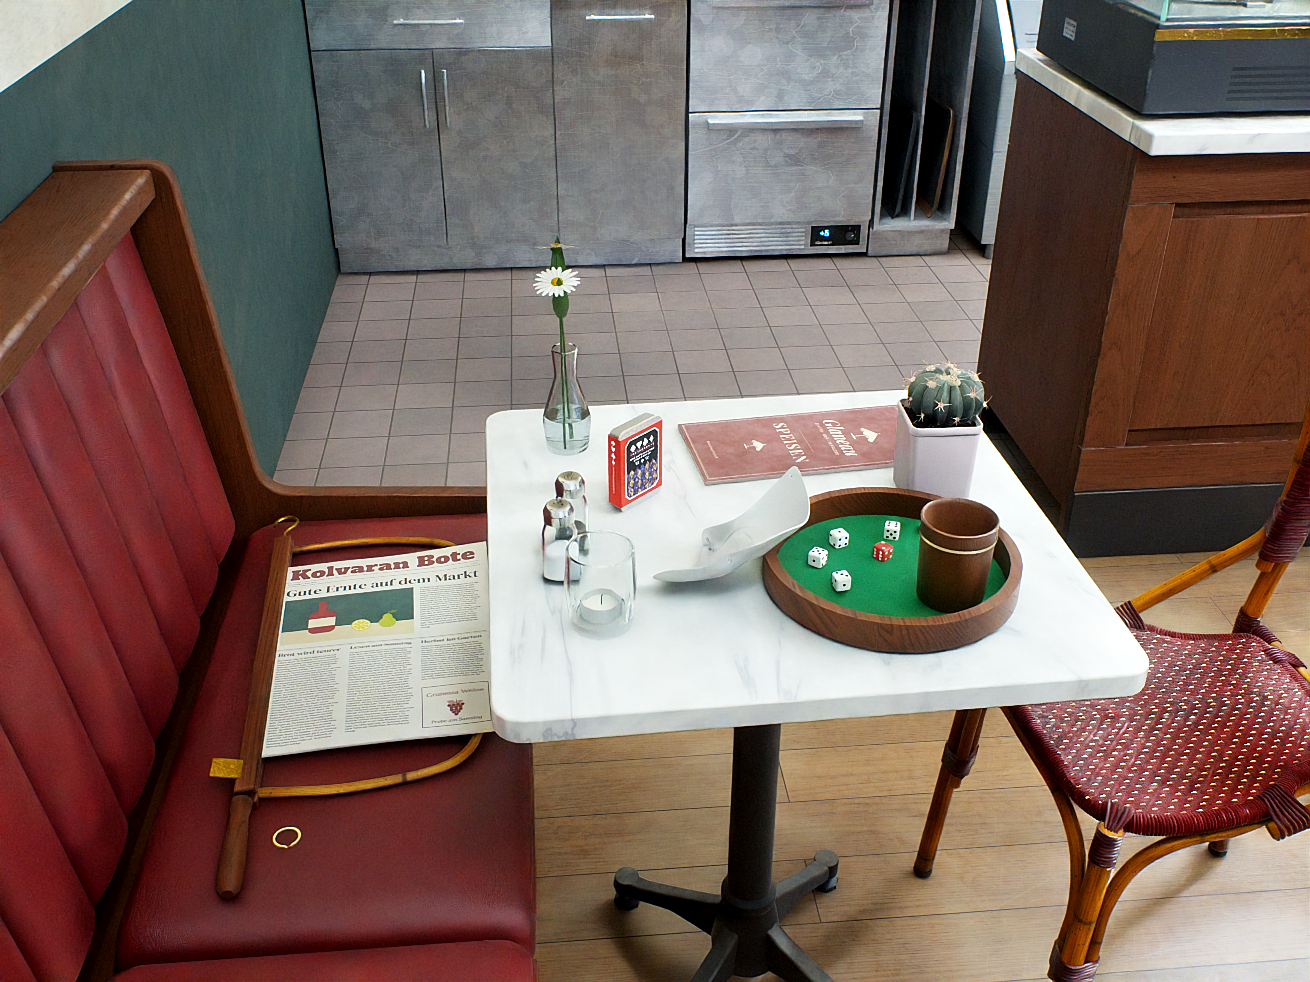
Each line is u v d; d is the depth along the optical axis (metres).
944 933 1.885
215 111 2.639
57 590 1.348
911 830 2.062
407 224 4.074
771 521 1.358
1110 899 1.483
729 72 3.951
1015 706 1.614
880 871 1.988
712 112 4.018
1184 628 2.530
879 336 3.756
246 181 2.895
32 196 1.625
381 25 3.773
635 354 3.645
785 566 1.356
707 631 1.269
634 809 2.101
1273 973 1.825
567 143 3.993
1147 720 1.592
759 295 4.030
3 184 1.566
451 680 1.620
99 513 1.479
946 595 1.271
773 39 3.914
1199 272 2.451
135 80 2.111
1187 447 2.635
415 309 3.928
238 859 1.357
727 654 1.238
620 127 3.984
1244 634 1.738
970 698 1.203
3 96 1.578
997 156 4.113
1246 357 2.552
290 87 3.481
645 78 3.917
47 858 1.232
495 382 3.486
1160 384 2.565
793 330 3.793
